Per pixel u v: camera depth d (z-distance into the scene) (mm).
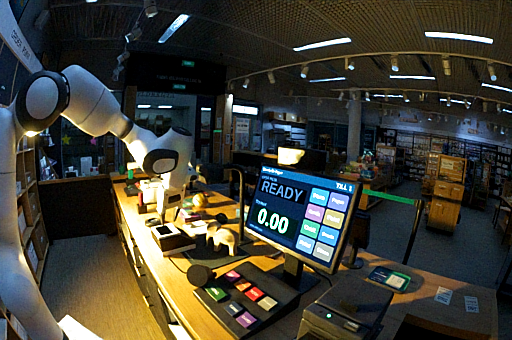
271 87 7543
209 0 2652
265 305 498
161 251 759
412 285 578
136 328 1163
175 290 582
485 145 5430
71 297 1180
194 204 1333
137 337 1078
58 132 2969
